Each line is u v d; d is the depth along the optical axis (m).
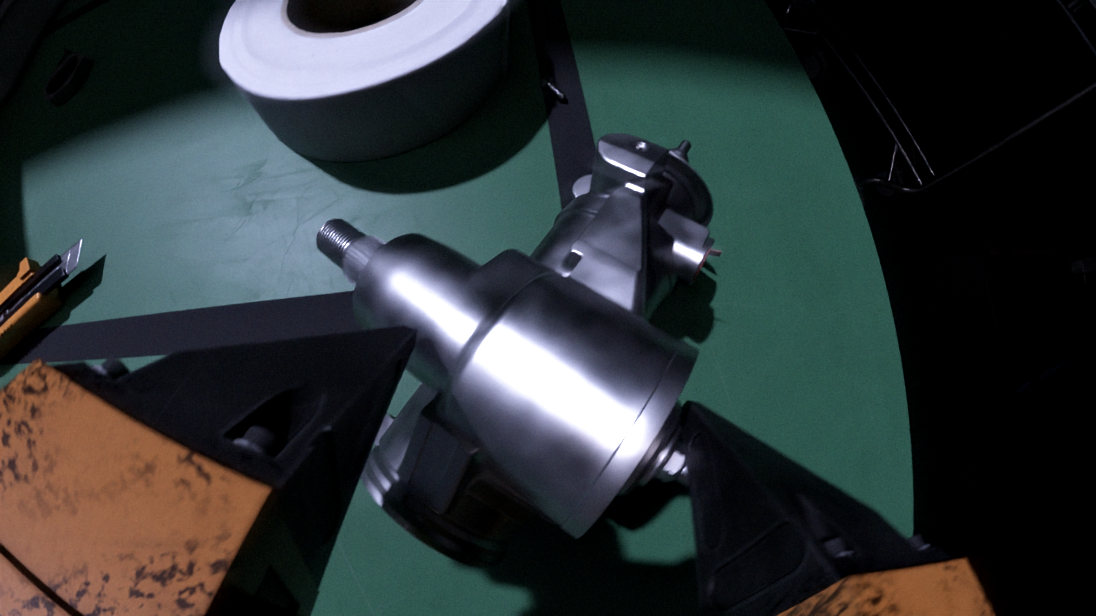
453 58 0.152
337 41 0.146
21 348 0.148
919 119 1.241
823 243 0.200
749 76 0.226
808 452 0.172
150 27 0.213
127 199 0.178
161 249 0.173
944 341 0.881
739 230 0.197
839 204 0.208
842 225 0.205
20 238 0.165
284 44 0.145
